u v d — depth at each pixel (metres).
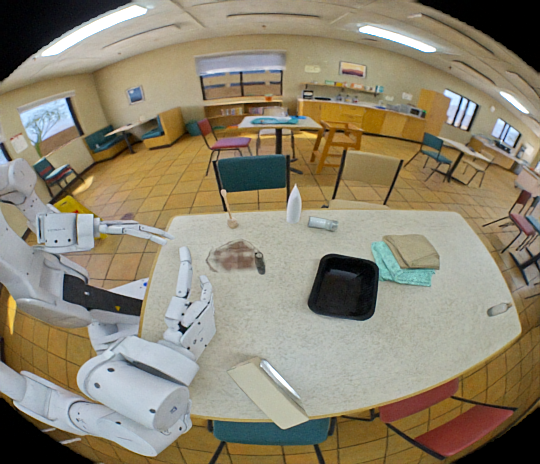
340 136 1.988
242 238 0.582
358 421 0.548
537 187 2.124
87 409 0.065
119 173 2.533
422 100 2.756
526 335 0.628
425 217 0.656
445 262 0.507
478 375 0.570
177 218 0.649
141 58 1.565
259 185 0.977
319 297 0.450
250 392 0.212
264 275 0.496
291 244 0.566
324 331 0.391
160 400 0.088
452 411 0.399
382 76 2.436
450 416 0.364
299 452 0.379
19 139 0.878
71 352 0.732
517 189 2.822
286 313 0.425
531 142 2.527
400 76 2.318
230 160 0.843
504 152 3.221
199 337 0.214
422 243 0.505
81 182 2.522
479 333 0.320
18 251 0.198
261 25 1.065
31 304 0.197
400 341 0.355
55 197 2.141
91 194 2.144
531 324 0.683
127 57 1.378
